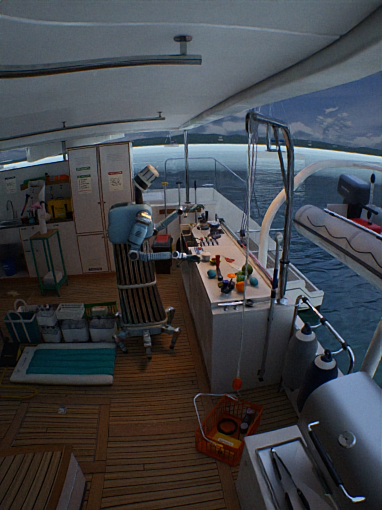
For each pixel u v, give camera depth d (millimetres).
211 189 5523
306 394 1352
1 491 1090
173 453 1676
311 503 884
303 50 590
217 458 1613
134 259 2241
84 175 3743
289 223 1792
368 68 570
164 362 2602
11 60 583
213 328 1952
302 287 4557
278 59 678
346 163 2755
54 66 514
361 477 652
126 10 409
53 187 4216
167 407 2089
